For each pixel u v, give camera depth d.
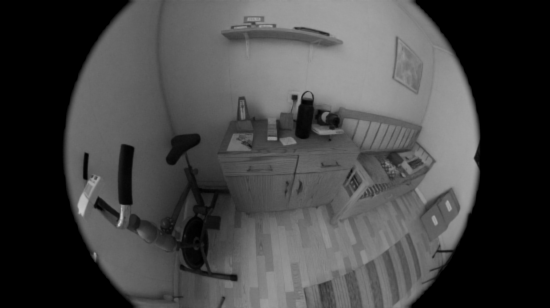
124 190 0.110
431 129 0.860
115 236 0.173
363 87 0.829
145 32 0.257
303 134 0.722
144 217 0.472
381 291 0.304
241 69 0.728
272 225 1.064
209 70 0.697
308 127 0.698
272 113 0.950
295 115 0.973
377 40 0.532
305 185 0.823
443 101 0.482
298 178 0.770
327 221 1.074
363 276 0.536
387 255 0.615
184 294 0.380
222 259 0.762
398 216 0.939
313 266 0.731
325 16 0.483
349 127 1.072
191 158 1.140
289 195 0.880
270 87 0.826
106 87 0.172
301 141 0.723
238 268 0.716
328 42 0.532
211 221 0.689
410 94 0.811
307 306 0.421
